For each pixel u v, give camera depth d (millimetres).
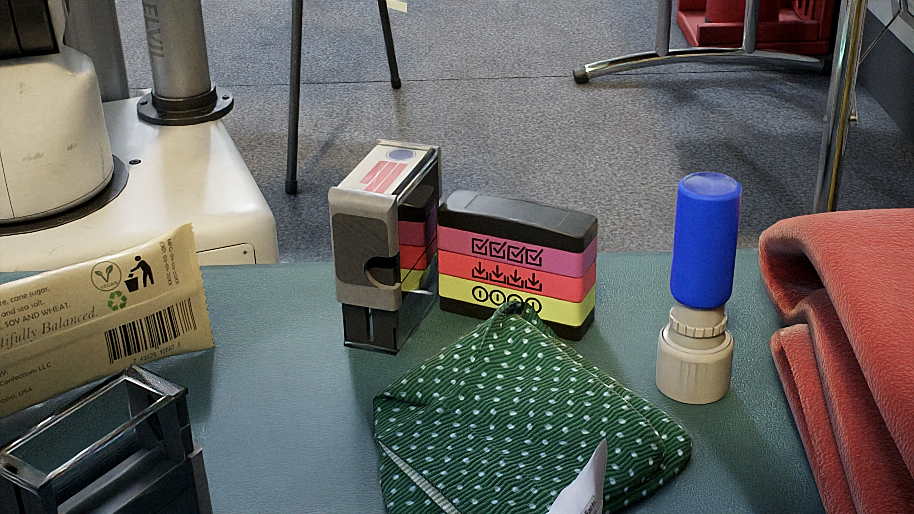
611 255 640
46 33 916
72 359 520
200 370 550
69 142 952
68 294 511
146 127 1122
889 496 391
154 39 1107
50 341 510
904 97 2316
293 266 635
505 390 500
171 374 548
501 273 565
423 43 2806
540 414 487
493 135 2349
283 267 633
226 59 2738
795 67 2564
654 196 2112
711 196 478
